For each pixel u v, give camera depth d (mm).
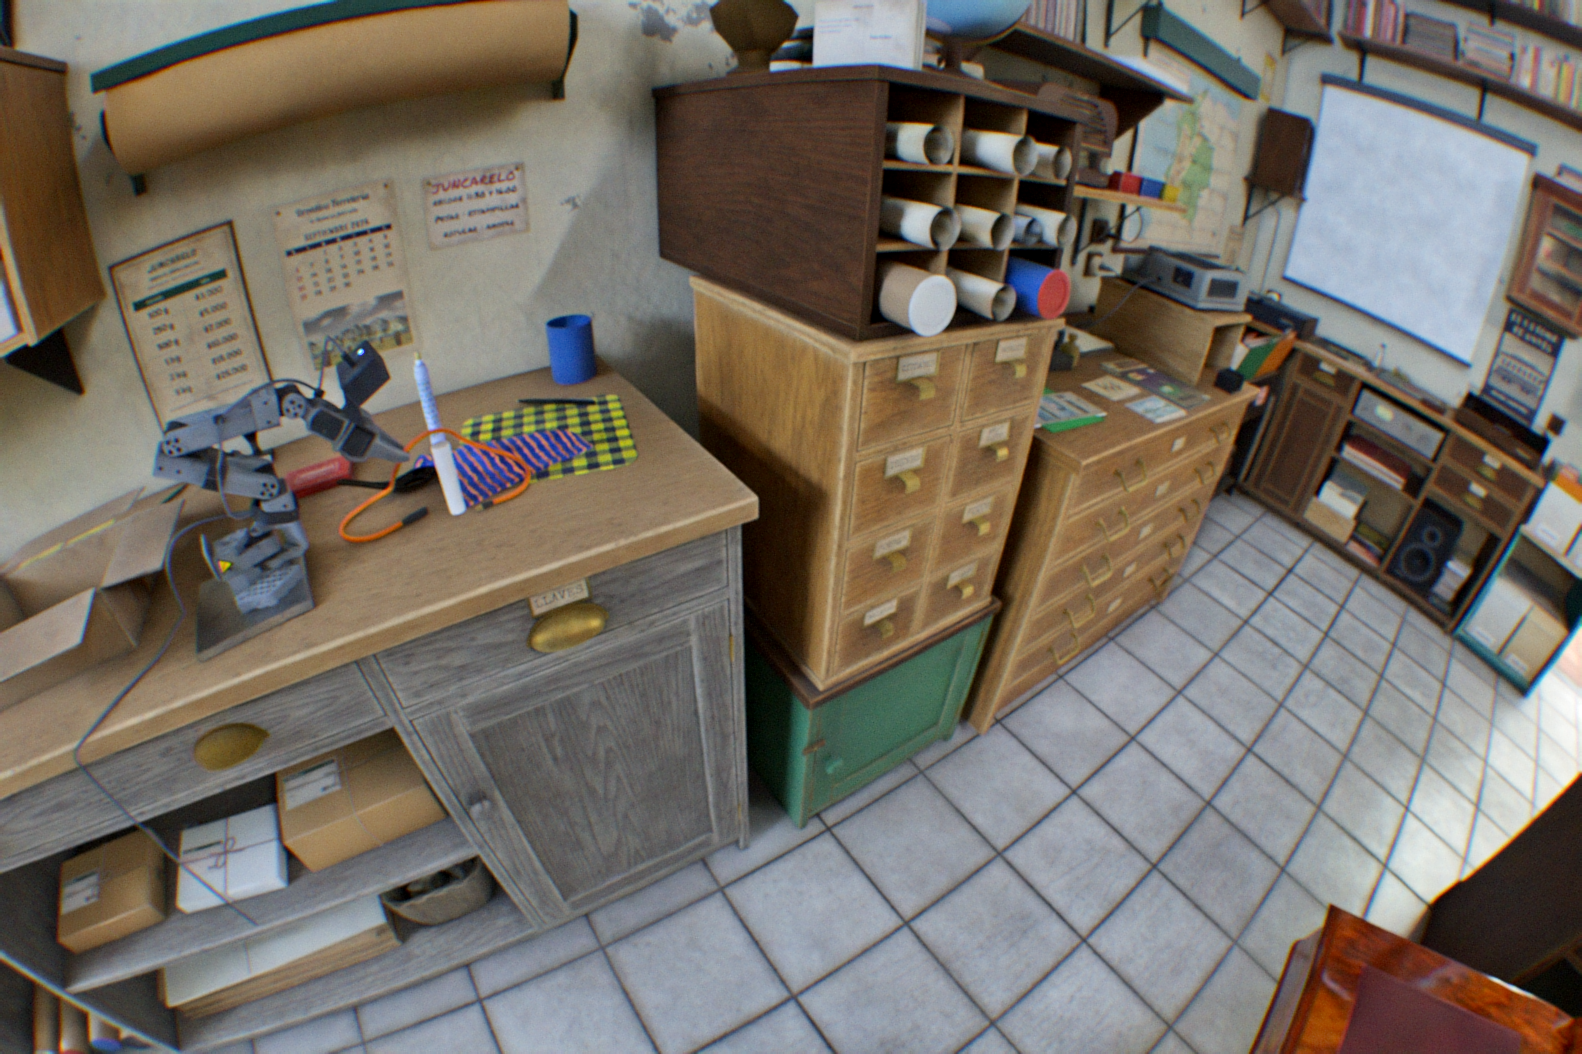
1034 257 890
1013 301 798
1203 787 1440
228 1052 758
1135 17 1367
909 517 981
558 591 702
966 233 738
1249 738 1559
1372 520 2438
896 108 705
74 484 662
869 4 583
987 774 1505
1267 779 1440
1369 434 2338
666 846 1158
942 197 708
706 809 1160
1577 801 633
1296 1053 365
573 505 755
